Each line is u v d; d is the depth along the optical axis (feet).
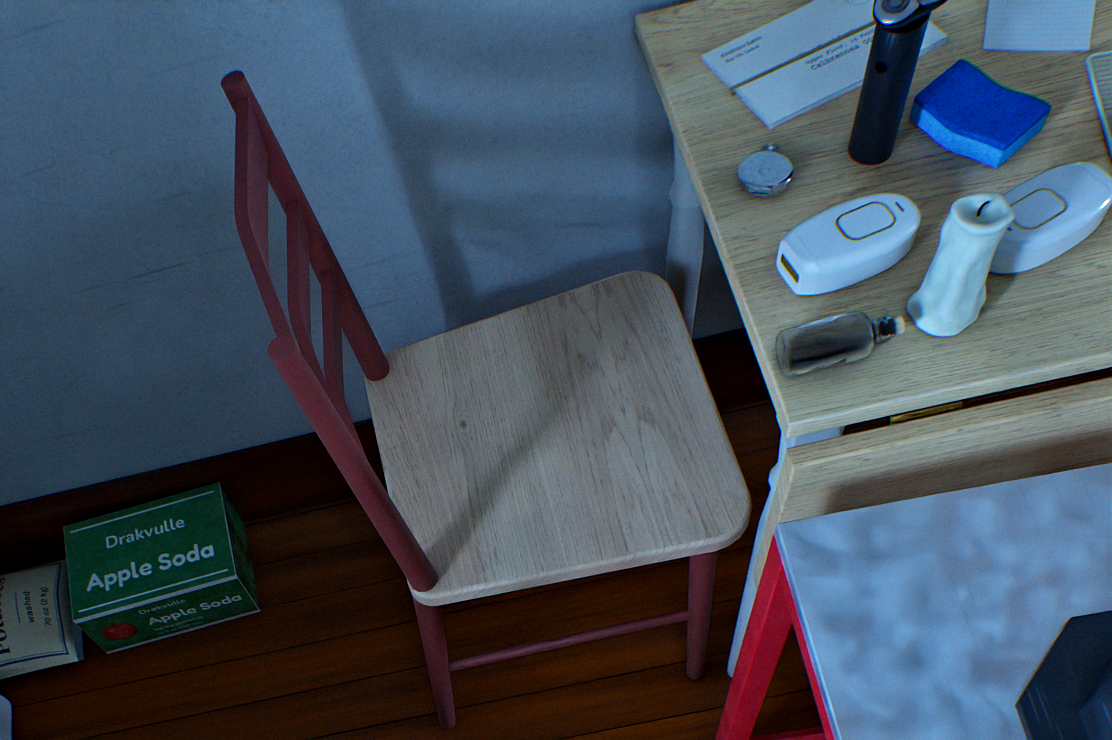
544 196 4.413
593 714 5.305
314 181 4.178
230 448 5.591
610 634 4.729
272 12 3.536
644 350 4.291
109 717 5.784
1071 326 2.936
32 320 4.605
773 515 3.317
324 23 3.599
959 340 2.981
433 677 4.823
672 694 5.273
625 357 4.295
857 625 2.848
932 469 3.138
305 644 5.749
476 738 5.366
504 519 4.115
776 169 3.266
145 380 5.042
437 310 4.911
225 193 4.166
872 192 3.224
